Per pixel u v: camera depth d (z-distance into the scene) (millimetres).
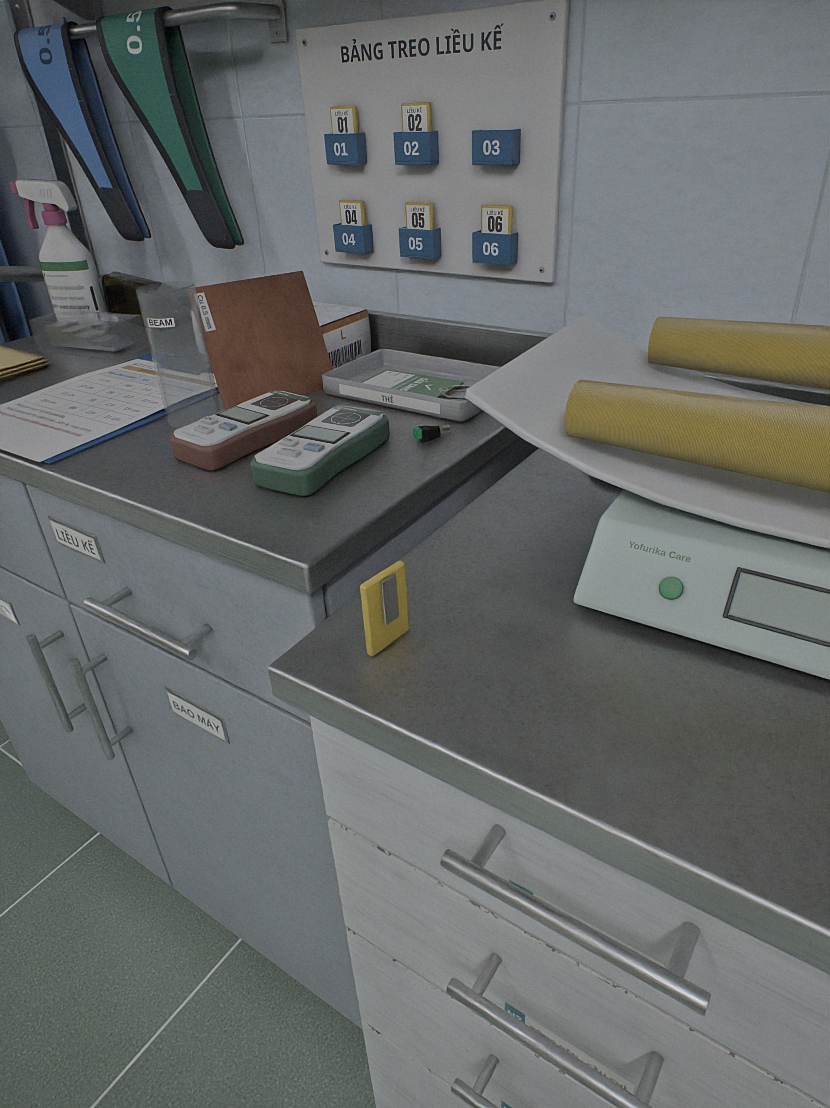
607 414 523
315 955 998
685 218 756
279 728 753
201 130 980
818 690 464
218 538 630
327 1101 1040
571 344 694
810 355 615
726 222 737
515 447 871
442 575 594
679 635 516
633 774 413
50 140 1246
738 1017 441
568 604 553
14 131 1298
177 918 1285
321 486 690
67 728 1017
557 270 858
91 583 848
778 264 728
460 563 608
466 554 619
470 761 427
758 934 356
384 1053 815
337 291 1056
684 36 686
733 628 486
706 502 522
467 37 784
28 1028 1140
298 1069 1076
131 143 1150
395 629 518
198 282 1211
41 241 1404
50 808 1502
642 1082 493
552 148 788
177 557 708
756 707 453
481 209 853
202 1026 1132
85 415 879
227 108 1016
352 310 1004
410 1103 844
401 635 527
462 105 821
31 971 1216
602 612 542
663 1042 497
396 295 1002
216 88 1011
